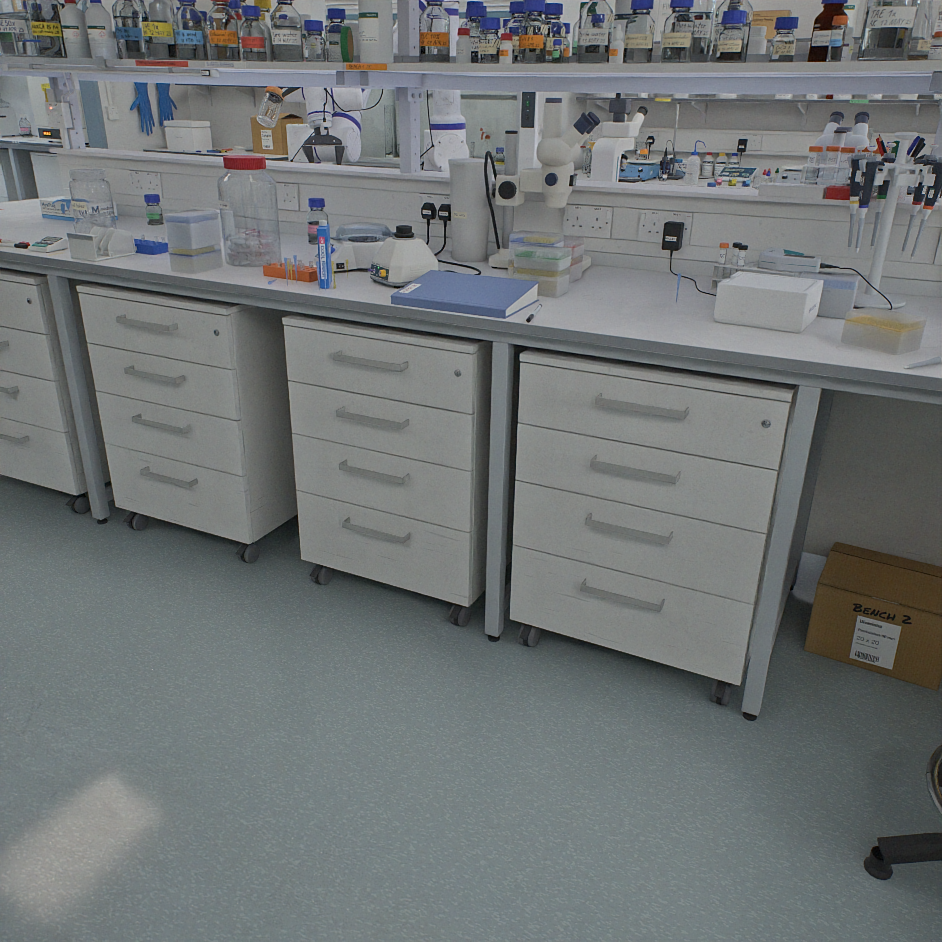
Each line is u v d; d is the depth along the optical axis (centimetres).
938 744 200.9
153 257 256.4
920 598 215.9
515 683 217.9
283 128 626.4
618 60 206.3
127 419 267.6
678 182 489.7
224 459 254.9
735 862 169.1
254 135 638.7
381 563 241.8
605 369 190.4
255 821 176.4
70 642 231.7
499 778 188.0
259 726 202.2
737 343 178.9
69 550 276.9
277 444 266.1
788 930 156.0
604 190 244.9
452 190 252.2
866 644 223.3
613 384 191.1
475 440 215.4
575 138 231.0
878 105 486.4
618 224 249.7
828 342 180.3
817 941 154.2
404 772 189.3
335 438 232.8
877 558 230.8
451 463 218.6
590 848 171.4
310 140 359.0
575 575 214.0
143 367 256.1
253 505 261.3
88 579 260.9
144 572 265.0
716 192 234.1
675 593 203.1
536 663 225.6
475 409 211.8
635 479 197.1
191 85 657.2
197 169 310.0
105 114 625.4
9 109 739.6
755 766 192.9
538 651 230.5
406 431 221.3
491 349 213.3
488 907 158.8
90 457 282.4
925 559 243.4
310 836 173.1
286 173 293.8
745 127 519.6
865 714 209.8
